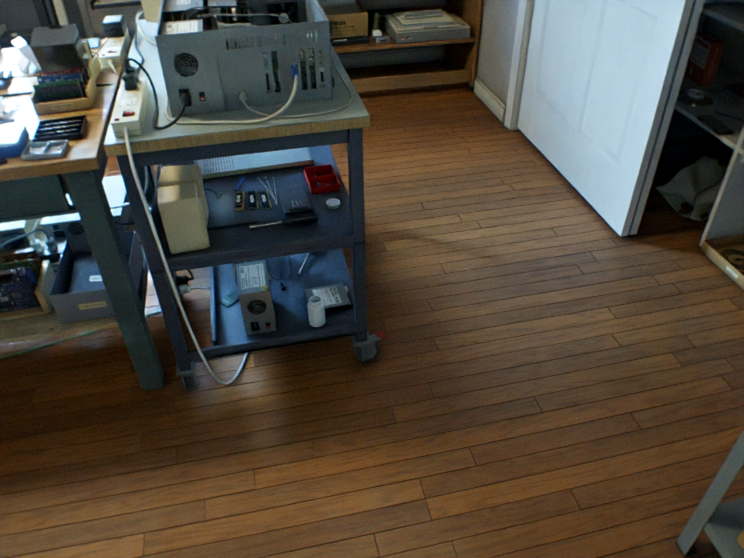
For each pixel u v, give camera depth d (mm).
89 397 1758
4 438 1643
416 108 3321
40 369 1844
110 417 1701
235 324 1776
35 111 1459
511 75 2971
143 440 1640
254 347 1699
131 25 3296
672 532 1419
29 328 1636
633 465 1566
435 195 2612
